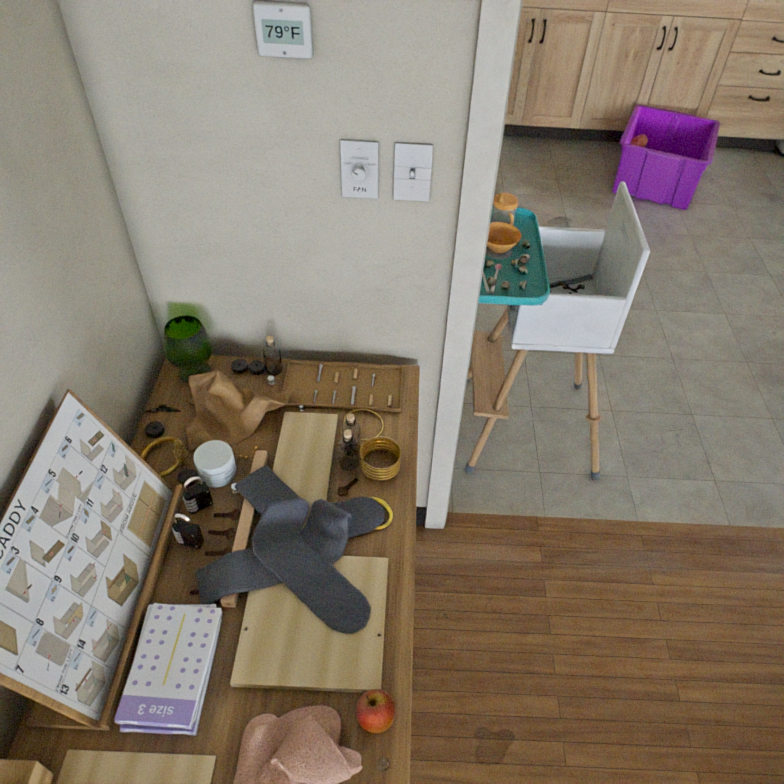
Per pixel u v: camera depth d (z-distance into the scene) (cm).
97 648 105.9
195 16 108.9
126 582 114.9
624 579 206.3
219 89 117.3
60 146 110.8
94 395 127.4
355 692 108.6
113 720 103.9
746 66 363.0
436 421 177.9
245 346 161.8
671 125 372.5
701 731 177.2
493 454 237.3
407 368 159.7
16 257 99.9
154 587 118.9
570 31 353.5
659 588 204.8
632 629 195.5
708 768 171.1
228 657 111.6
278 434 144.3
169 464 137.8
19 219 100.2
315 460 138.2
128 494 120.0
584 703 180.7
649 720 178.5
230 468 133.1
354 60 113.2
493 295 175.5
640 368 270.5
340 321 155.2
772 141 401.1
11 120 97.0
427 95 117.1
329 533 125.5
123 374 140.2
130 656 109.5
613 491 228.7
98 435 116.0
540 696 181.5
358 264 143.5
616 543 214.9
